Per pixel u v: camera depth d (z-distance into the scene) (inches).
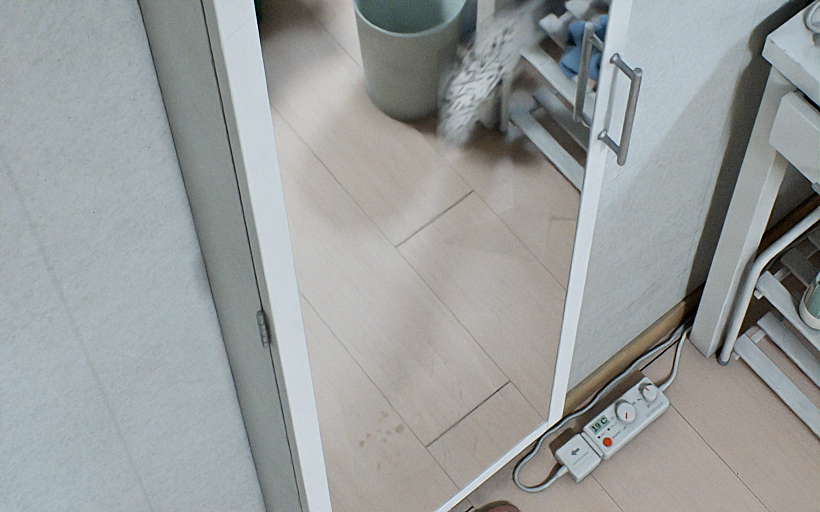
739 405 90.98
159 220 46.76
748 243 81.42
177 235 48.05
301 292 45.97
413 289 51.57
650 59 64.28
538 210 54.42
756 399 91.18
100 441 53.80
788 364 92.44
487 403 65.16
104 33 39.06
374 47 39.35
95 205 43.91
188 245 48.91
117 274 47.20
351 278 47.69
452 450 66.23
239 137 37.77
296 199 41.93
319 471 56.83
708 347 91.40
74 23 38.02
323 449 55.82
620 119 66.48
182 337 52.76
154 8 38.04
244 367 54.21
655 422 90.45
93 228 44.63
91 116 41.00
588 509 87.51
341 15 37.29
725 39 68.56
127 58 40.38
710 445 89.59
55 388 49.27
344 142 41.61
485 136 47.38
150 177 44.86
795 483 88.20
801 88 68.38
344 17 37.44
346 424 55.70
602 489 88.17
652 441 89.78
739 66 72.09
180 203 46.92
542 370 67.28
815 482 88.22
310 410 52.35
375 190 44.78
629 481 88.42
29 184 41.16
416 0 39.20
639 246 79.98
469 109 45.39
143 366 52.26
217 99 37.55
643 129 69.13
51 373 48.48
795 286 95.43
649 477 88.54
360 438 57.64
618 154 52.80
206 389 56.73
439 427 63.00
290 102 38.38
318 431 54.12
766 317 91.80
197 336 53.46
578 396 89.75
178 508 62.29
